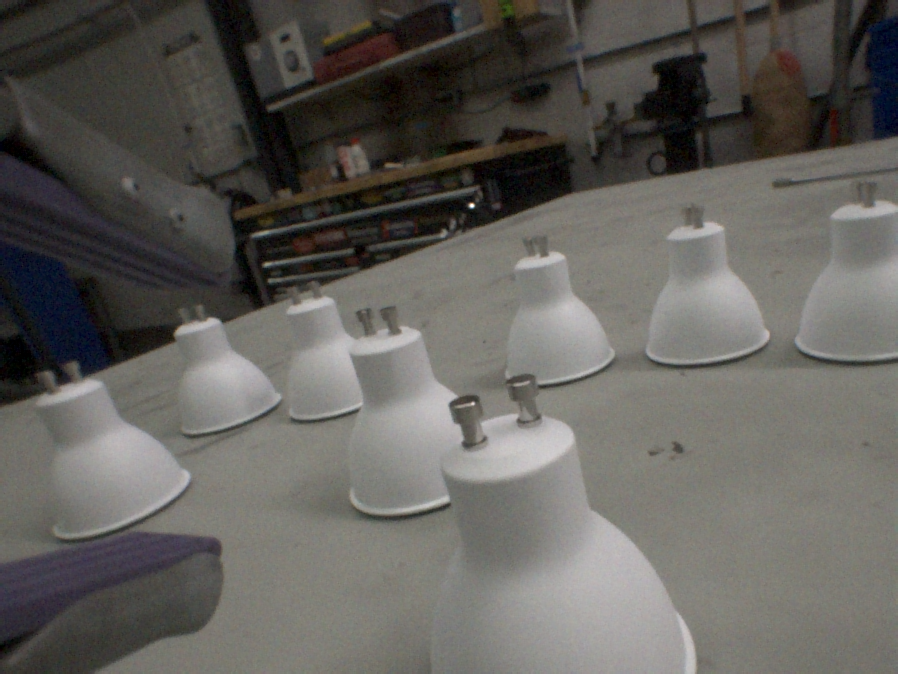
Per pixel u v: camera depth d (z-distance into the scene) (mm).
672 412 213
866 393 195
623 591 99
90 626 69
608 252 535
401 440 182
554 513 95
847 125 1434
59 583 68
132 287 4781
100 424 222
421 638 135
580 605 95
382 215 2492
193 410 299
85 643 68
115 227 72
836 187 606
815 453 170
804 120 2095
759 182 770
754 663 110
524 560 96
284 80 2924
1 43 4201
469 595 100
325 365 281
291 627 149
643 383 243
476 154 2142
